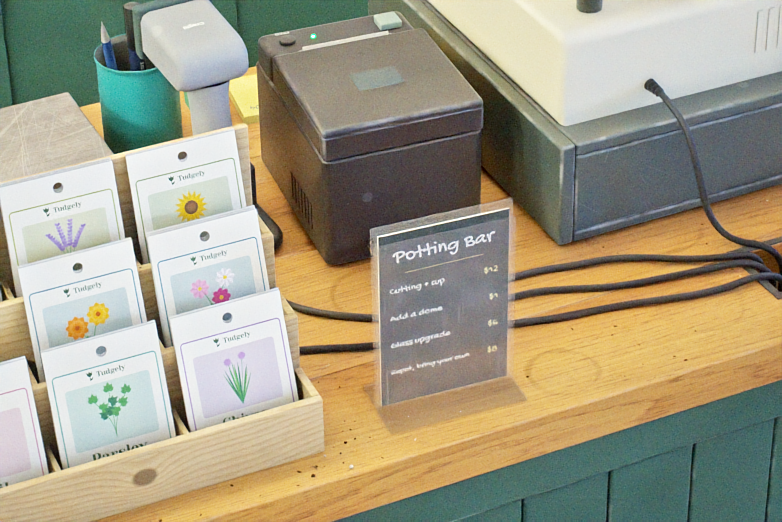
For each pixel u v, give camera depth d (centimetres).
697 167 162.4
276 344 142.0
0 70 289.9
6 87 291.5
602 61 162.1
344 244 162.9
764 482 164.6
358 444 144.2
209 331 140.1
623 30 161.6
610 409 148.8
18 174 165.0
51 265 138.1
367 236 163.3
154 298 142.3
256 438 140.5
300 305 158.7
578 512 157.3
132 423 138.9
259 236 143.1
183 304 141.6
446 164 162.7
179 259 141.1
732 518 165.0
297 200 168.7
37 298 138.0
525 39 165.9
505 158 171.2
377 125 158.7
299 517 141.1
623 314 157.0
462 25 177.5
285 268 164.4
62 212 139.7
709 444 159.9
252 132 184.2
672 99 166.8
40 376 138.6
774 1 166.6
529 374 150.7
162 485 139.0
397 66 166.1
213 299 142.3
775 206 169.9
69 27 292.2
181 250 141.1
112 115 177.7
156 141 178.5
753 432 161.4
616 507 158.8
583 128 163.1
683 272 160.6
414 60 166.9
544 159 163.9
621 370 150.7
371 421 146.5
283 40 171.5
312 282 162.5
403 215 163.6
